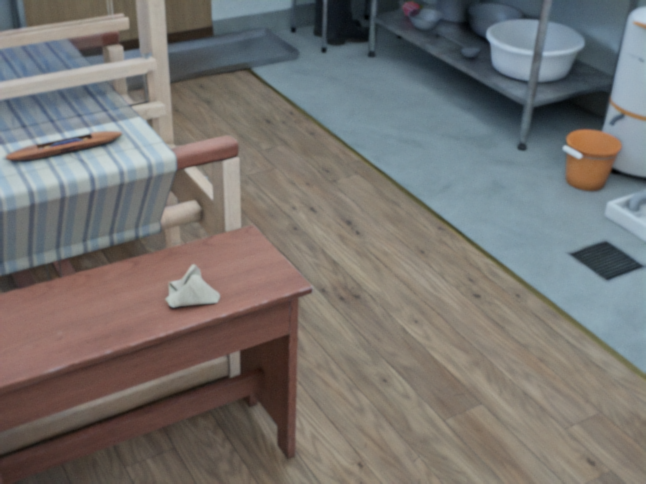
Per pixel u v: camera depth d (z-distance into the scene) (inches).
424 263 119.99
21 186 75.91
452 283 116.31
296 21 193.89
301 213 129.88
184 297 75.22
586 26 158.58
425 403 97.33
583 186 137.54
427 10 172.55
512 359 103.92
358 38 188.08
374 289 114.70
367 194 135.05
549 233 127.26
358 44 187.65
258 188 135.62
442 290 114.95
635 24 129.59
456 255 121.84
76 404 72.22
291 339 81.42
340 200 133.32
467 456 91.00
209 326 75.46
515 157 146.62
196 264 81.13
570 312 111.82
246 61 173.33
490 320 109.98
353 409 96.22
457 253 122.26
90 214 83.06
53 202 78.00
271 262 81.75
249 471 88.48
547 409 97.10
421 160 144.78
